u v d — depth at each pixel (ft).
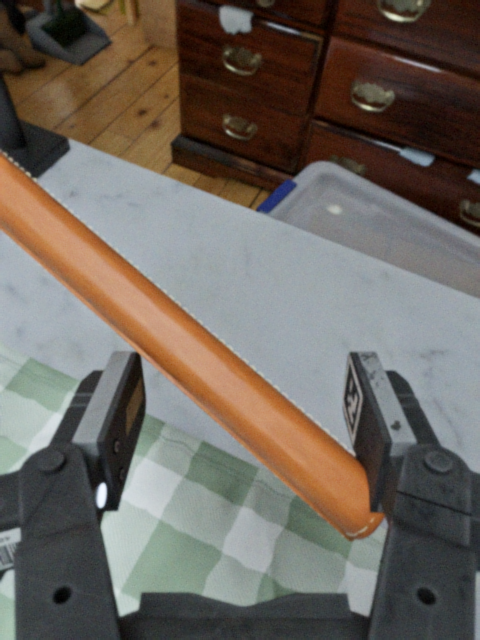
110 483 0.332
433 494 0.269
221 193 5.147
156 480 0.827
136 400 0.401
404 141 4.057
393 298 1.102
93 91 6.010
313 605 0.221
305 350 1.003
